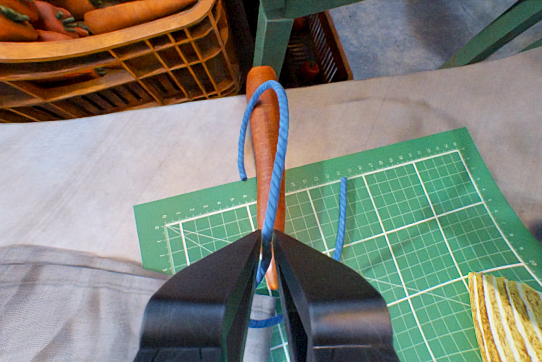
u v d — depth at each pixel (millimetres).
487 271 225
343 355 63
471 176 249
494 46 439
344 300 69
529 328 186
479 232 234
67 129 216
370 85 267
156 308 66
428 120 264
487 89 284
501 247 233
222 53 352
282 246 111
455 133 260
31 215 196
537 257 234
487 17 1401
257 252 128
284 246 111
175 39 305
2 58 288
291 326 100
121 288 185
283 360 187
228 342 96
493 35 429
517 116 278
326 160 234
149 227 200
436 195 239
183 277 81
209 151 226
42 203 199
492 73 291
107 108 405
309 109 250
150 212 204
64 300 180
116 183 210
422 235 226
